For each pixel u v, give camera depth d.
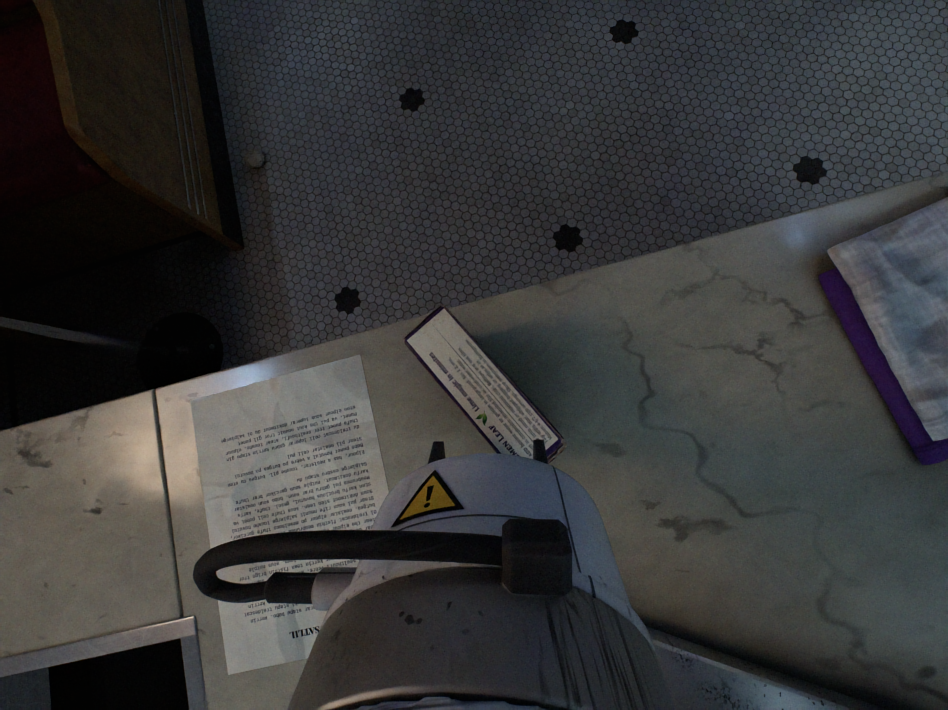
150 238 1.197
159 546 0.259
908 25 1.140
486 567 0.072
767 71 1.171
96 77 0.884
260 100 1.360
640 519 0.228
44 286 1.366
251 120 1.354
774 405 0.227
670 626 0.219
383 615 0.067
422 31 1.321
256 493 0.256
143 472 0.267
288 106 1.344
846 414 0.223
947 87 1.107
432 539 0.069
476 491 0.107
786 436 0.225
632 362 0.239
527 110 1.243
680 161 1.167
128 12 1.040
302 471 0.254
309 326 1.235
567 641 0.062
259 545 0.073
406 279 1.218
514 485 0.110
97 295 1.337
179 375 1.235
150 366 1.257
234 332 1.262
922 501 0.213
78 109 0.819
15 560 0.269
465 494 0.107
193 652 0.247
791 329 0.231
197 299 1.292
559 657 0.059
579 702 0.054
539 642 0.060
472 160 1.243
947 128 1.093
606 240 1.162
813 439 0.223
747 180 1.138
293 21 1.385
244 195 1.321
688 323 0.239
